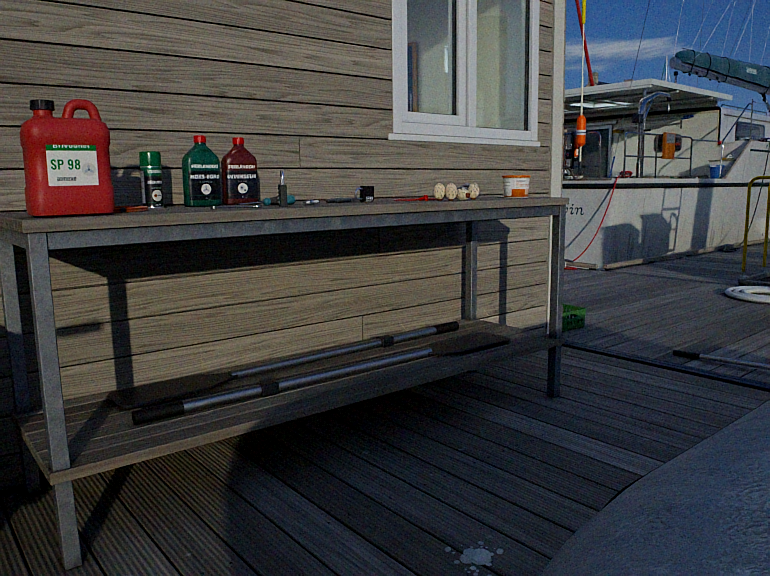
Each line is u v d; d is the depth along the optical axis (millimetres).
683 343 3557
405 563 1529
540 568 1498
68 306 1982
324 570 1503
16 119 1827
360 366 2203
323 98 2487
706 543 370
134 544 1615
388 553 1576
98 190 1490
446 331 2788
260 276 2404
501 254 3271
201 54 2156
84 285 2006
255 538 1644
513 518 1729
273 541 1630
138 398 1906
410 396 2746
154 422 1766
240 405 1900
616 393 2739
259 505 1818
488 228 3183
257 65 2313
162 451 1611
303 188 2478
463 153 3011
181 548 1598
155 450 1599
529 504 1804
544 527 1679
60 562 1532
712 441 601
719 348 3445
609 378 2951
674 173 10351
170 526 1704
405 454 2157
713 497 436
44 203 1423
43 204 1422
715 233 9176
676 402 2611
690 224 8675
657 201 8067
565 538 1624
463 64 2970
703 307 4579
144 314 2140
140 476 2004
